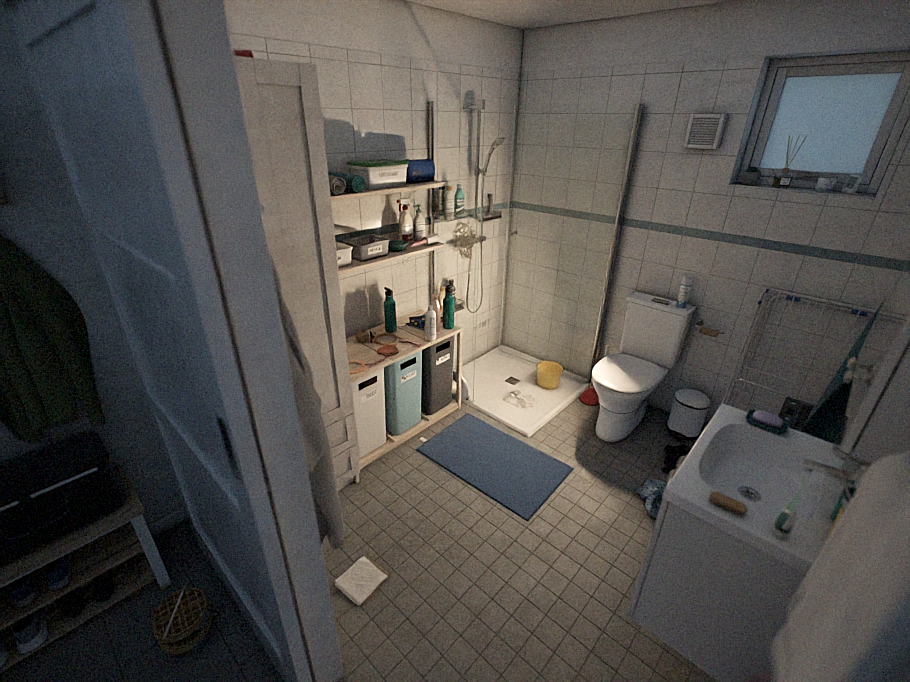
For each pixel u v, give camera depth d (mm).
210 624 1742
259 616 1536
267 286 914
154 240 900
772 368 2520
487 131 2931
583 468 2544
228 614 1777
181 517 2175
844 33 1921
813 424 1834
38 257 1504
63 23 839
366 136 2280
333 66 2041
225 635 1705
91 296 1645
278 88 1482
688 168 2489
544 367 3370
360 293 2573
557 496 2353
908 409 856
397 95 2340
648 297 2808
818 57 2094
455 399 3124
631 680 1583
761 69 2145
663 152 2551
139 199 879
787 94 2238
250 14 1739
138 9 612
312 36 1936
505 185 3251
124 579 1828
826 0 1926
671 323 2674
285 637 1258
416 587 1888
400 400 2591
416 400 2705
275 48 1839
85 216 1323
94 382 1703
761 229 2346
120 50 649
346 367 2078
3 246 1362
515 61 2924
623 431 2733
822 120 2181
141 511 1684
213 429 1086
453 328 2730
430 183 2413
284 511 1140
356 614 1783
